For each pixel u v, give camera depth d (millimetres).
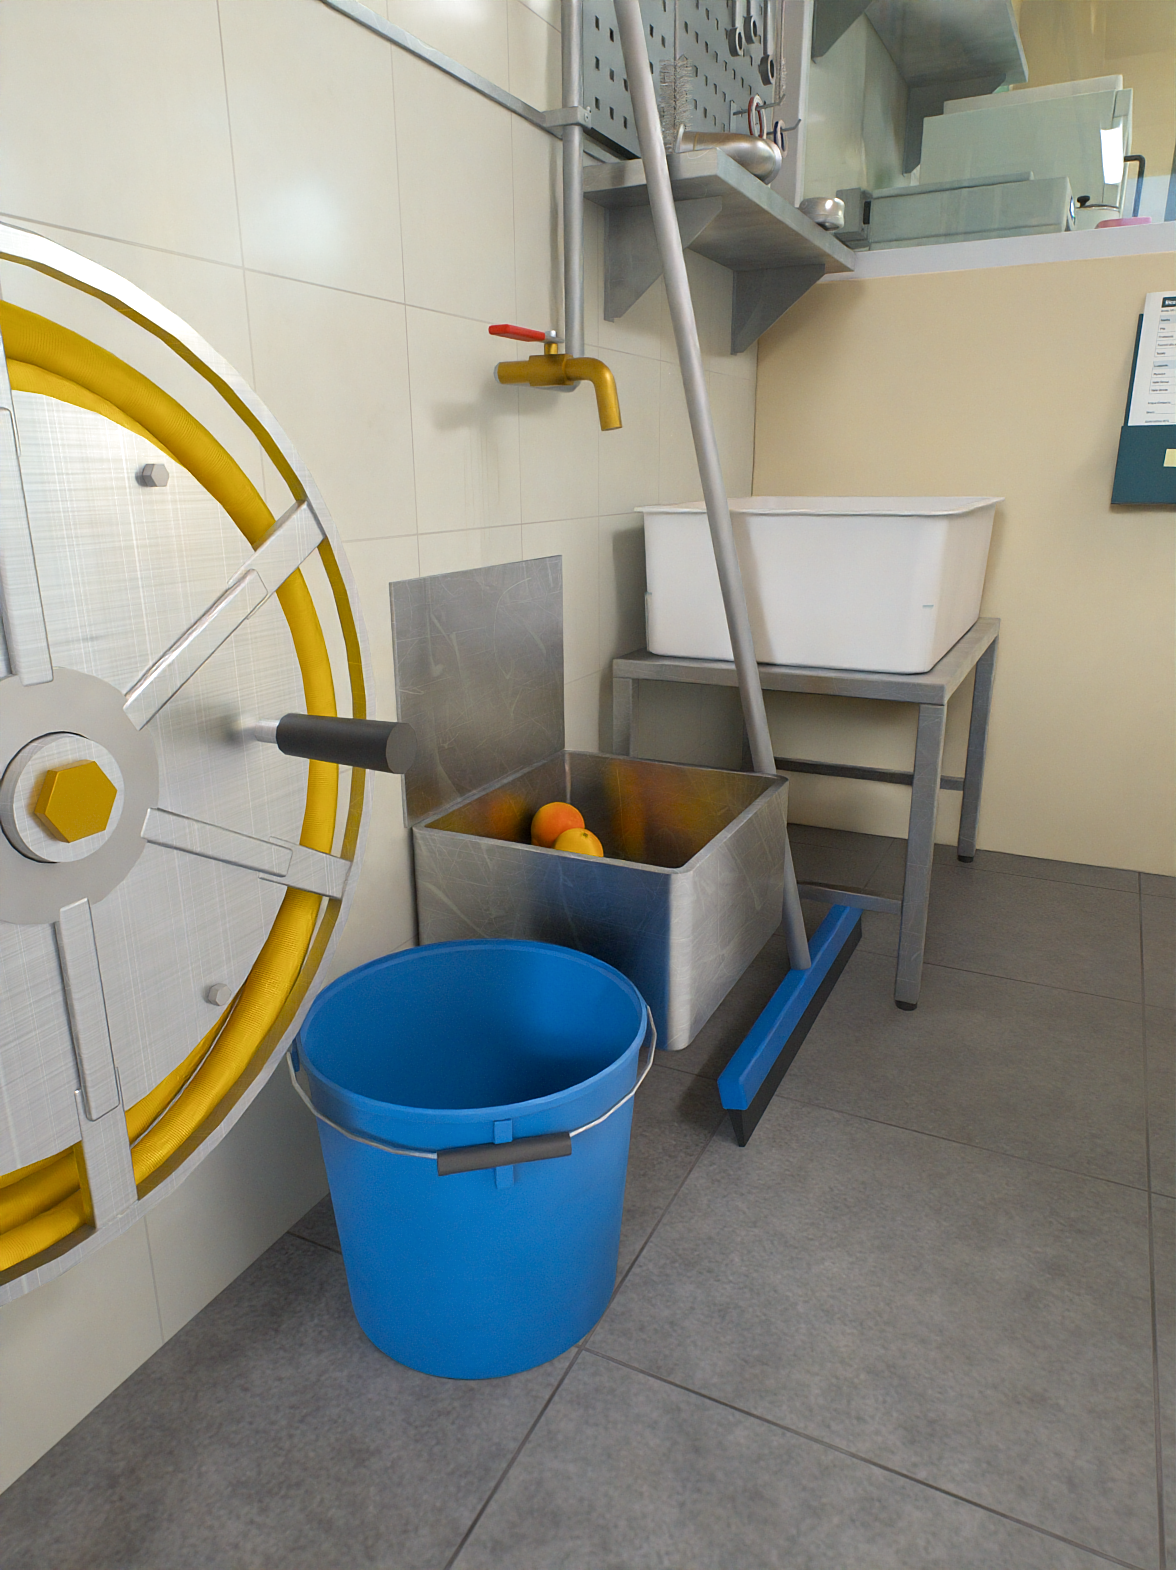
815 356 1777
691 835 1266
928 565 1205
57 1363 740
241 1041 629
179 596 525
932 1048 1239
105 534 483
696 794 1248
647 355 1413
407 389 957
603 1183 788
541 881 980
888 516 1204
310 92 807
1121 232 1575
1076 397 1625
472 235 1019
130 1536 683
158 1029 548
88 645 482
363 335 894
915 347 1705
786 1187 1003
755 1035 1128
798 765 1904
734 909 1054
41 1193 544
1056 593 1709
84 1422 764
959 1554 667
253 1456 736
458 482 1049
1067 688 1739
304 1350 823
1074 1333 834
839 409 1782
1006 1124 1096
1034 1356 813
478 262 1033
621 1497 704
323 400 860
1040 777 1795
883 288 1704
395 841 1027
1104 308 1579
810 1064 1208
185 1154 577
